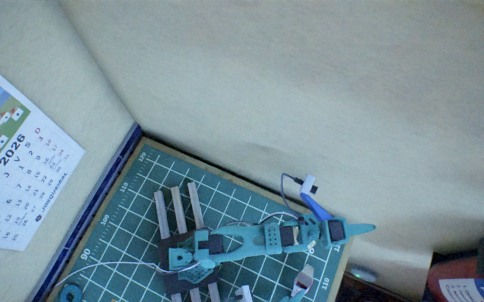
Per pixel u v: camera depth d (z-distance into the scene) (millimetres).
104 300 809
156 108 794
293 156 687
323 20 348
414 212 666
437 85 354
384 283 1454
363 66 381
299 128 573
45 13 543
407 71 357
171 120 822
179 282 800
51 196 728
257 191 917
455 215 597
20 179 620
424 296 764
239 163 882
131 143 971
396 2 292
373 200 705
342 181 690
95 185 894
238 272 834
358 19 328
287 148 666
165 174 935
